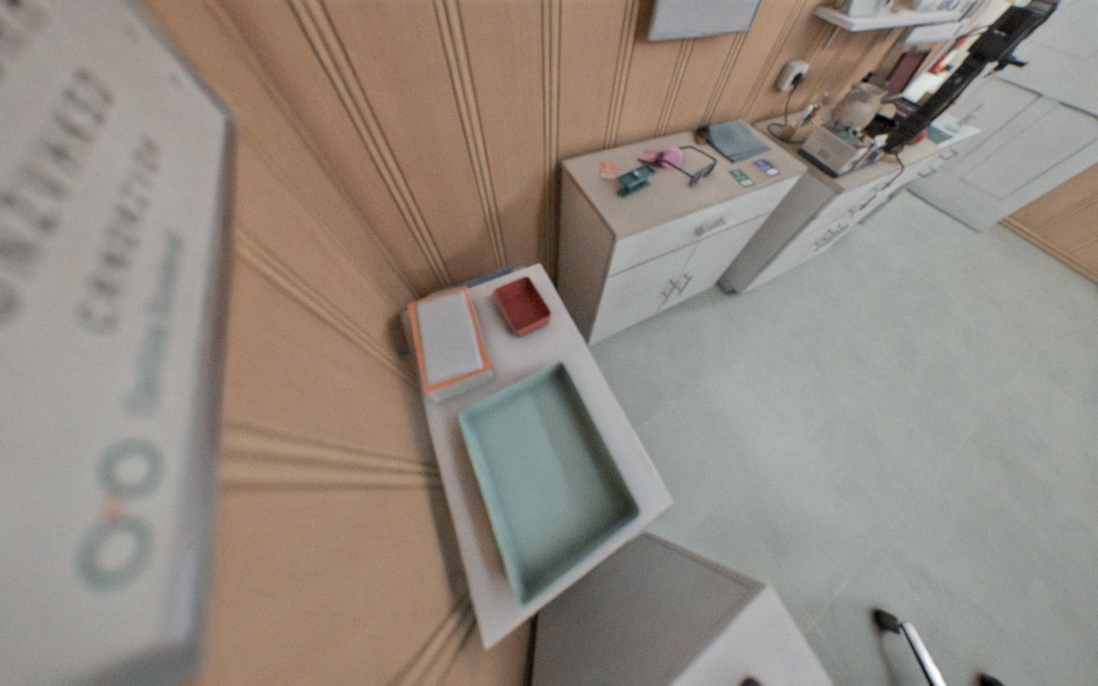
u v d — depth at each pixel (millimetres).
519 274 817
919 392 1583
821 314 1797
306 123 603
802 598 1084
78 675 118
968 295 2013
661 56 870
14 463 122
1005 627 1099
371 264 740
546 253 1326
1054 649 1080
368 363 503
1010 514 1307
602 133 977
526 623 861
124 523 146
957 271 2133
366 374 480
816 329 1734
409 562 391
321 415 332
